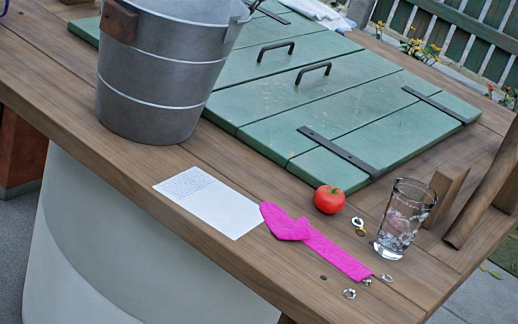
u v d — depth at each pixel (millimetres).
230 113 1580
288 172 1493
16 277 2213
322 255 1277
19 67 1530
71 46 1690
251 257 1216
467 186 1683
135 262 1599
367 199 1495
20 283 2197
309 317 1160
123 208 1571
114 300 1668
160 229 1539
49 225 1816
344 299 1193
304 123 1646
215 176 1396
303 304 1160
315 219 1374
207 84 1391
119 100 1372
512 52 3718
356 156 1585
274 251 1249
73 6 1895
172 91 1351
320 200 1376
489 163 1832
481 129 2011
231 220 1288
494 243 1500
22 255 2303
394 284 1271
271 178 1453
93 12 1900
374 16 4150
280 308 1189
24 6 1806
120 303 1661
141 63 1314
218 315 1592
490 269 3065
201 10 1506
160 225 1536
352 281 1241
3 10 1750
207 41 1305
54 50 1647
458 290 2862
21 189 2538
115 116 1396
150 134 1404
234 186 1386
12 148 2400
